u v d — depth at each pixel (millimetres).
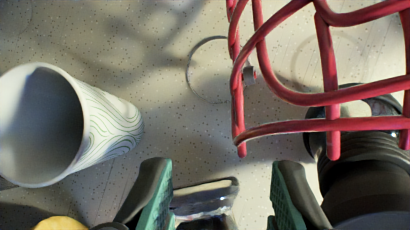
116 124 243
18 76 217
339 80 267
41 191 330
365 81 263
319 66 271
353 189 157
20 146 236
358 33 265
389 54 259
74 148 282
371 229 145
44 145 256
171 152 300
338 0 269
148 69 306
